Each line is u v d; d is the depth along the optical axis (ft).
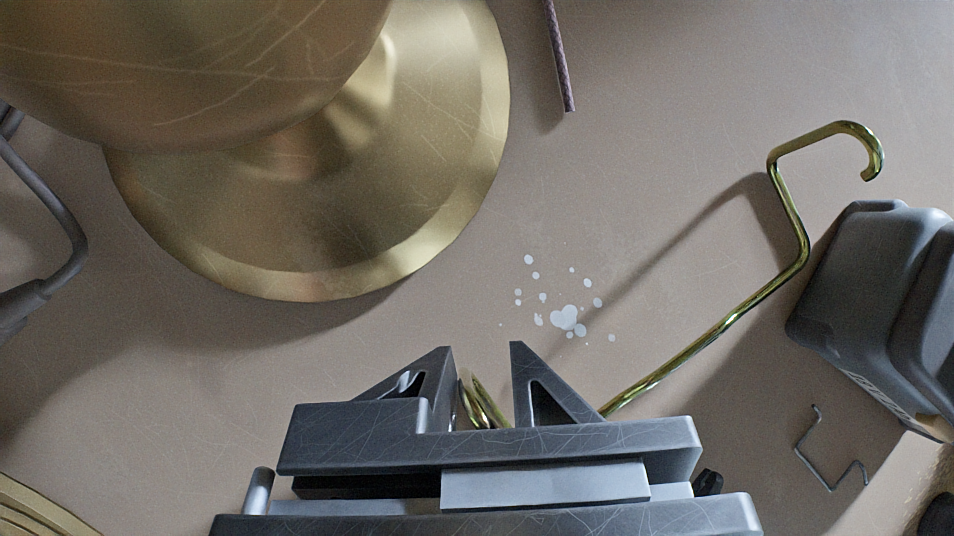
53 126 0.169
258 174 0.457
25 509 0.531
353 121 0.442
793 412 0.692
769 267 0.656
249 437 0.573
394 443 0.322
